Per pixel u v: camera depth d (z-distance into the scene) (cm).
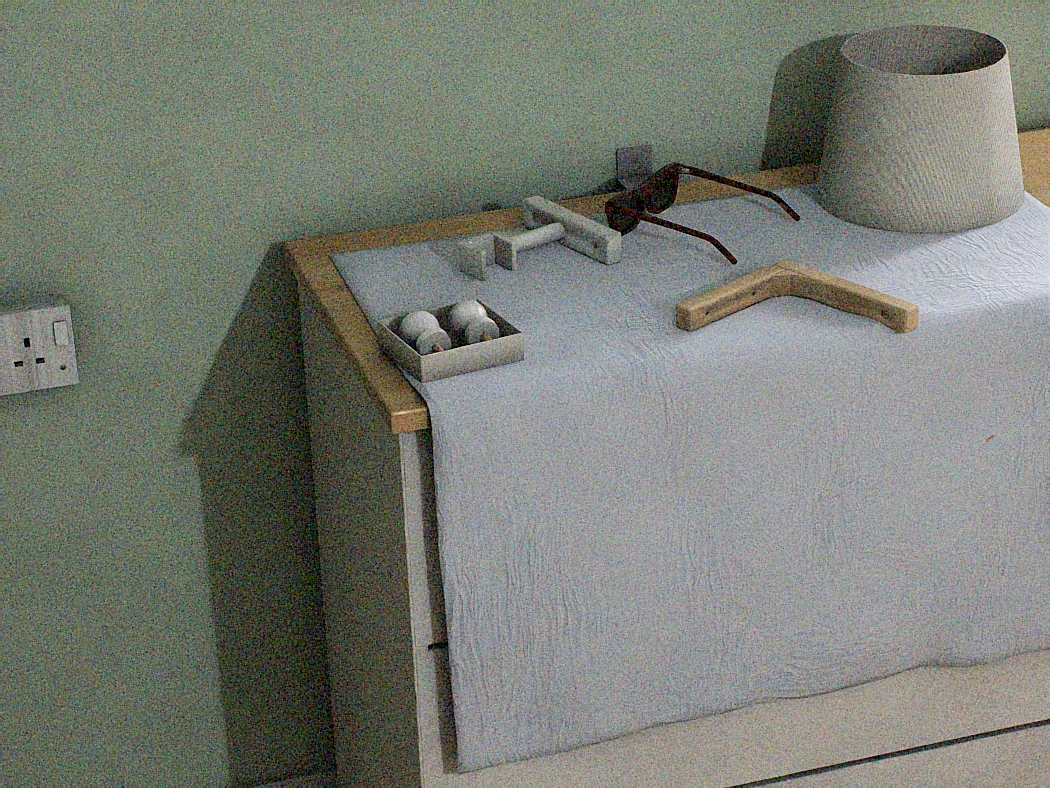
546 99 275.1
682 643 250.2
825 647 254.9
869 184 264.8
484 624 241.7
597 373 236.0
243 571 287.0
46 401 271.7
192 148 265.3
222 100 264.2
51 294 267.0
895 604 255.8
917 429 248.7
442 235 268.7
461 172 275.5
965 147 262.0
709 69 279.5
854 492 248.9
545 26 271.7
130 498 279.2
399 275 259.0
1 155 259.5
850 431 246.1
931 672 264.3
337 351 256.0
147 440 277.0
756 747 261.4
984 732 269.8
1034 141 293.3
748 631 251.7
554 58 273.5
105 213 265.3
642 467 240.7
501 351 238.1
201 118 264.3
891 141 262.3
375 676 264.5
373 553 255.0
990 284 251.6
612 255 259.1
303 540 287.7
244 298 273.8
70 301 268.0
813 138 286.8
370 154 271.5
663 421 239.3
